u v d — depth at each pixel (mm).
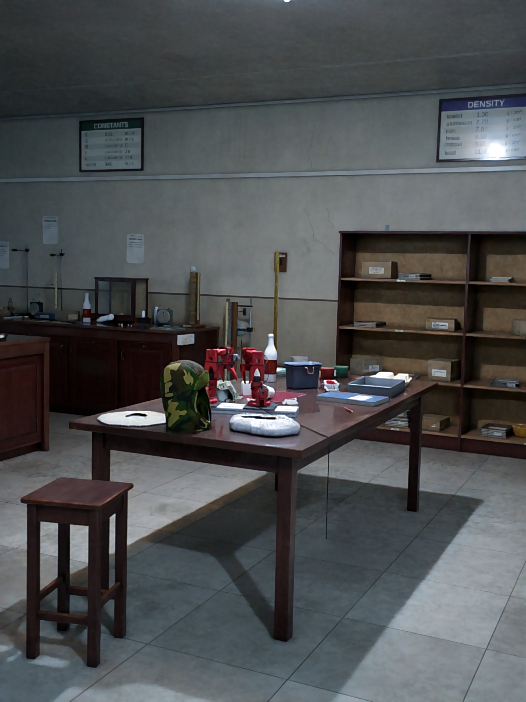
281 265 7793
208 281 8159
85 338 7861
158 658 3173
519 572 4171
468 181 7026
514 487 5784
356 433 4007
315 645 3311
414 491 5130
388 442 7124
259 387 3963
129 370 7674
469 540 4633
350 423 3723
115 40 5752
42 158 8891
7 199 9136
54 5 5009
